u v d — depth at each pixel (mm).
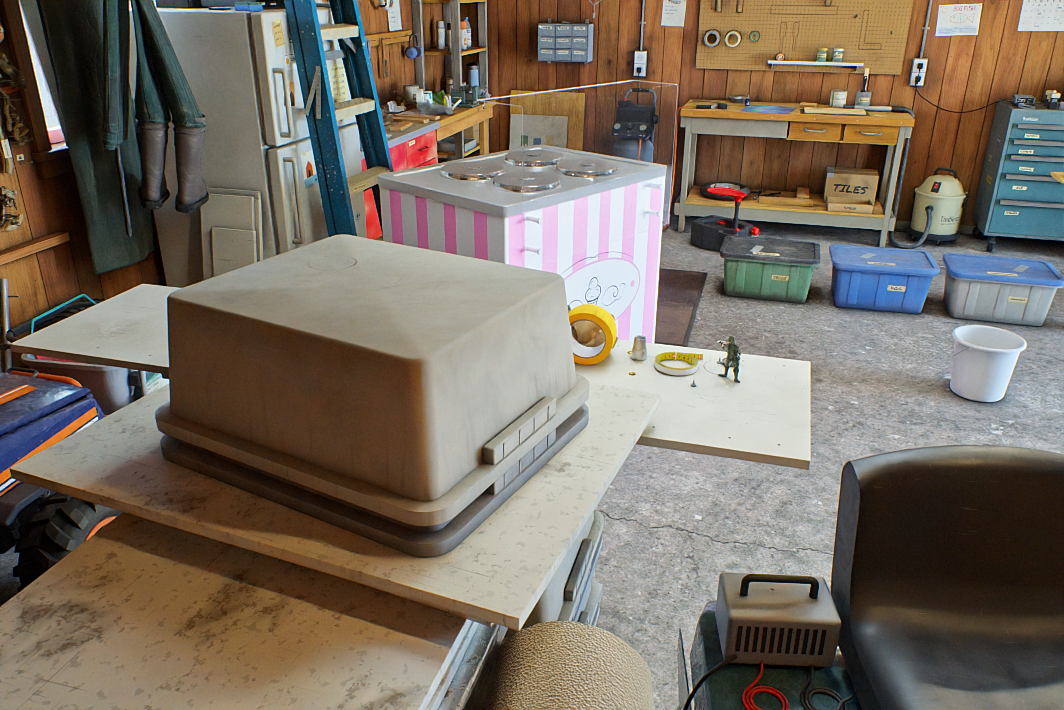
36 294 3254
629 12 6397
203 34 3328
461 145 6474
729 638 1447
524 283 1212
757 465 3306
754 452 1369
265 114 3391
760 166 6578
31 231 3199
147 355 1705
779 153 6502
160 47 2968
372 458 1038
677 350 1744
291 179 3557
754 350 4335
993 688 1278
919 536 1422
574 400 1270
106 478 1186
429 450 1003
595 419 1354
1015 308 4647
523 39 6686
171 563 1100
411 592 982
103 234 3296
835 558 1510
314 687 909
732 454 1381
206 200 3390
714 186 6404
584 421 1321
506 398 1135
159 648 961
